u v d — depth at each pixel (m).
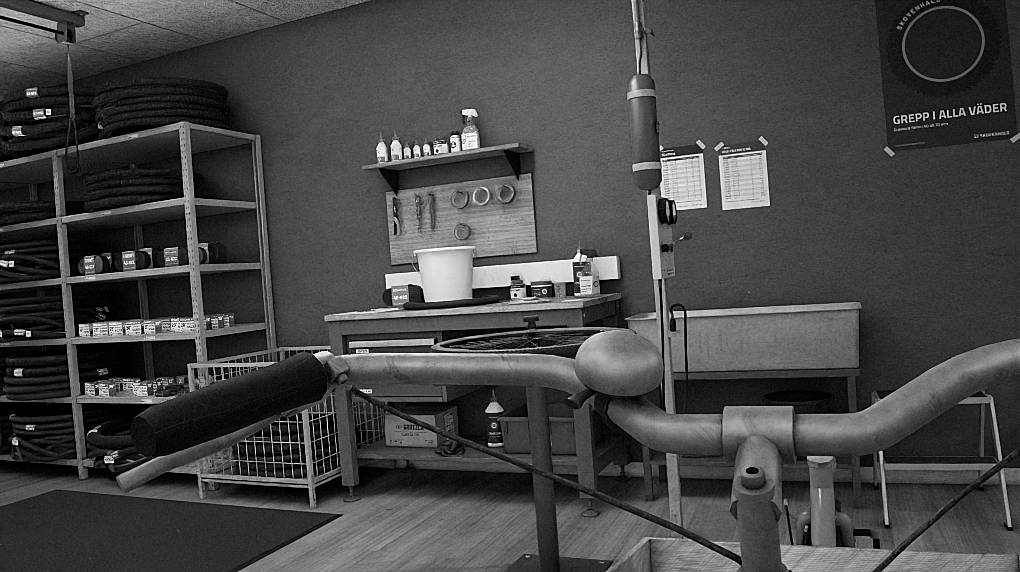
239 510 3.603
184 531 3.329
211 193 4.721
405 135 4.156
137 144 4.315
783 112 3.388
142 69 4.920
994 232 3.078
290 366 0.504
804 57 3.342
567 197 3.806
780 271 3.423
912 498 3.040
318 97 4.372
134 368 5.059
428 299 3.613
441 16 4.040
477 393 4.049
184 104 4.093
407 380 0.544
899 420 0.424
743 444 0.443
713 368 3.197
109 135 4.208
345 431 3.658
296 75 4.428
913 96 3.174
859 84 3.258
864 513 2.924
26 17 3.950
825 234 3.341
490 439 3.628
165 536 3.273
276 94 4.491
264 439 3.790
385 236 4.232
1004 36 3.028
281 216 4.511
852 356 2.979
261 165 4.533
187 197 4.008
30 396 4.411
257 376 0.482
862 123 3.261
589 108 3.742
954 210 3.134
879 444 0.424
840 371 2.994
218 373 4.761
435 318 3.439
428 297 3.610
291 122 4.455
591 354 0.489
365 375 0.541
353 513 3.463
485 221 3.971
